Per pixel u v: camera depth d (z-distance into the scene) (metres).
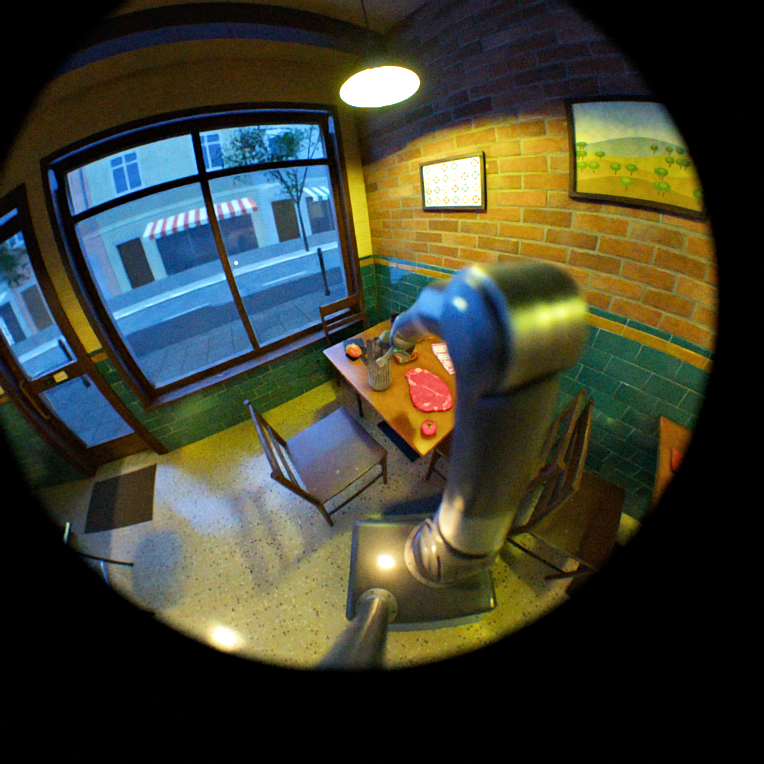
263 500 0.992
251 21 0.491
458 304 0.142
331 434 1.003
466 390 0.145
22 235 0.422
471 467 0.143
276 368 1.638
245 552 0.682
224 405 1.466
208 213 1.152
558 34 0.244
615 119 0.269
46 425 0.619
